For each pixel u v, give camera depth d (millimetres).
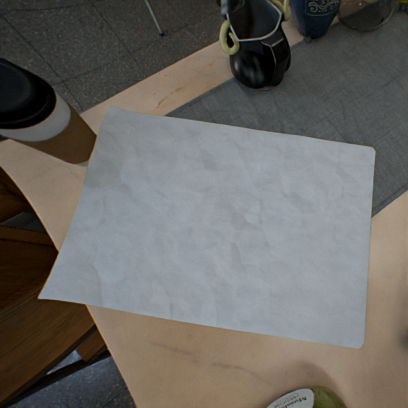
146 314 298
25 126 255
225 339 295
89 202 331
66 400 1110
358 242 330
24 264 423
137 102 378
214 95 384
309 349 296
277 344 296
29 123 255
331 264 321
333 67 407
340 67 407
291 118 378
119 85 1553
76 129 293
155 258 316
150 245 320
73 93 1525
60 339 742
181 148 357
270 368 289
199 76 394
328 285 315
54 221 325
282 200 341
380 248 331
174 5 1749
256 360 290
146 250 318
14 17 1627
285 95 389
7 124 251
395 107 390
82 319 757
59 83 1538
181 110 375
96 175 337
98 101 1517
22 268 426
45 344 739
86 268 309
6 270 412
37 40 1603
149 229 325
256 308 304
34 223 385
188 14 1732
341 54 415
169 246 320
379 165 362
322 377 288
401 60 417
